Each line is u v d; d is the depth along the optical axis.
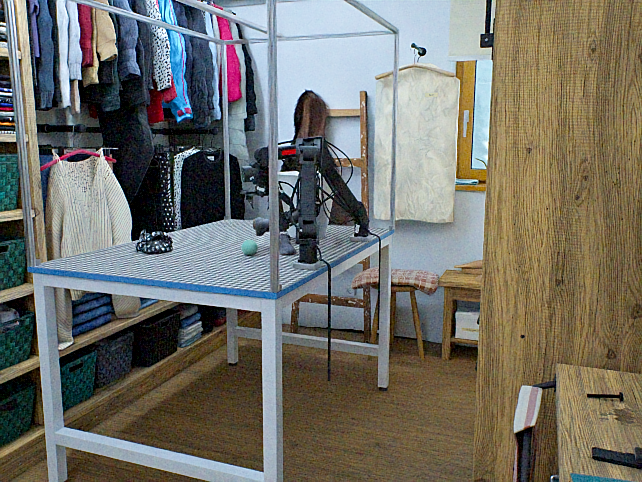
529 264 1.353
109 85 2.537
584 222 1.298
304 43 3.631
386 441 2.443
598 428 1.034
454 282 3.230
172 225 3.029
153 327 2.918
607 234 1.286
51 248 2.349
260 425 2.576
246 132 3.865
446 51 3.345
